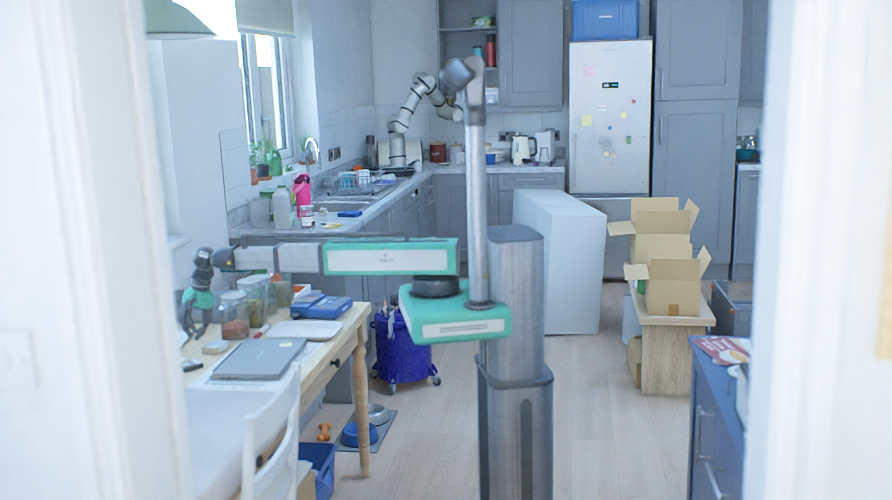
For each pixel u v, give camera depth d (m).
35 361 1.147
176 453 1.314
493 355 2.311
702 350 2.303
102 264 1.096
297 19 5.142
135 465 1.182
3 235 1.112
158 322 1.265
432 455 3.442
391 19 6.589
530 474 2.349
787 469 0.990
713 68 5.716
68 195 1.064
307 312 2.948
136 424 1.184
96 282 1.093
